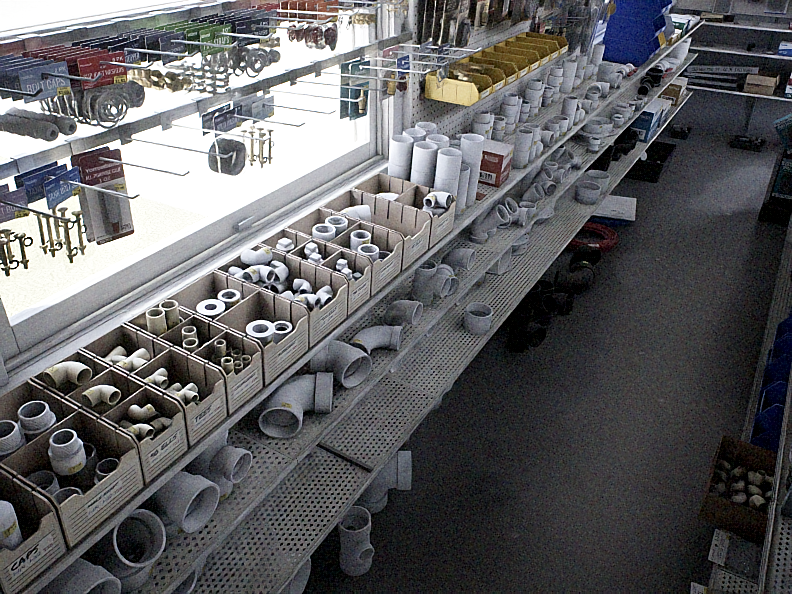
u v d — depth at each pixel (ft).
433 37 7.027
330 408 5.586
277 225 6.038
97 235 4.094
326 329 5.234
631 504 7.885
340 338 6.614
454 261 7.533
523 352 10.402
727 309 11.517
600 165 12.974
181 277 5.239
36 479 3.726
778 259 13.072
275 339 4.868
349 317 5.495
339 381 5.957
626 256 13.107
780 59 18.058
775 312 10.527
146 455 3.860
